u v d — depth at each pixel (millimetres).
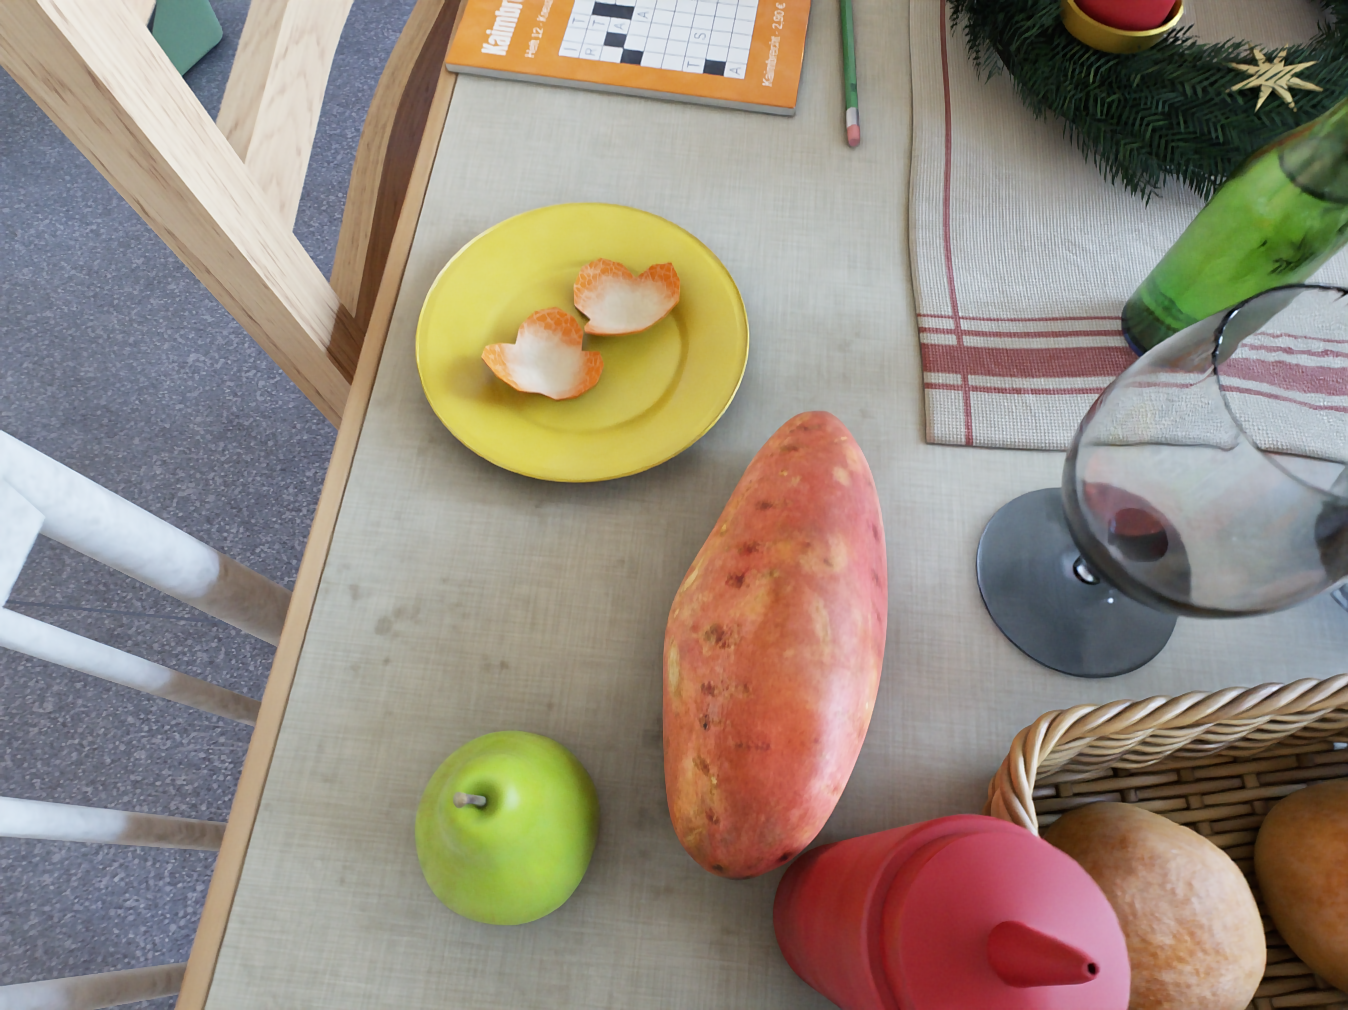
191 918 991
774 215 466
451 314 422
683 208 467
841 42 520
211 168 351
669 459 407
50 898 998
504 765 263
